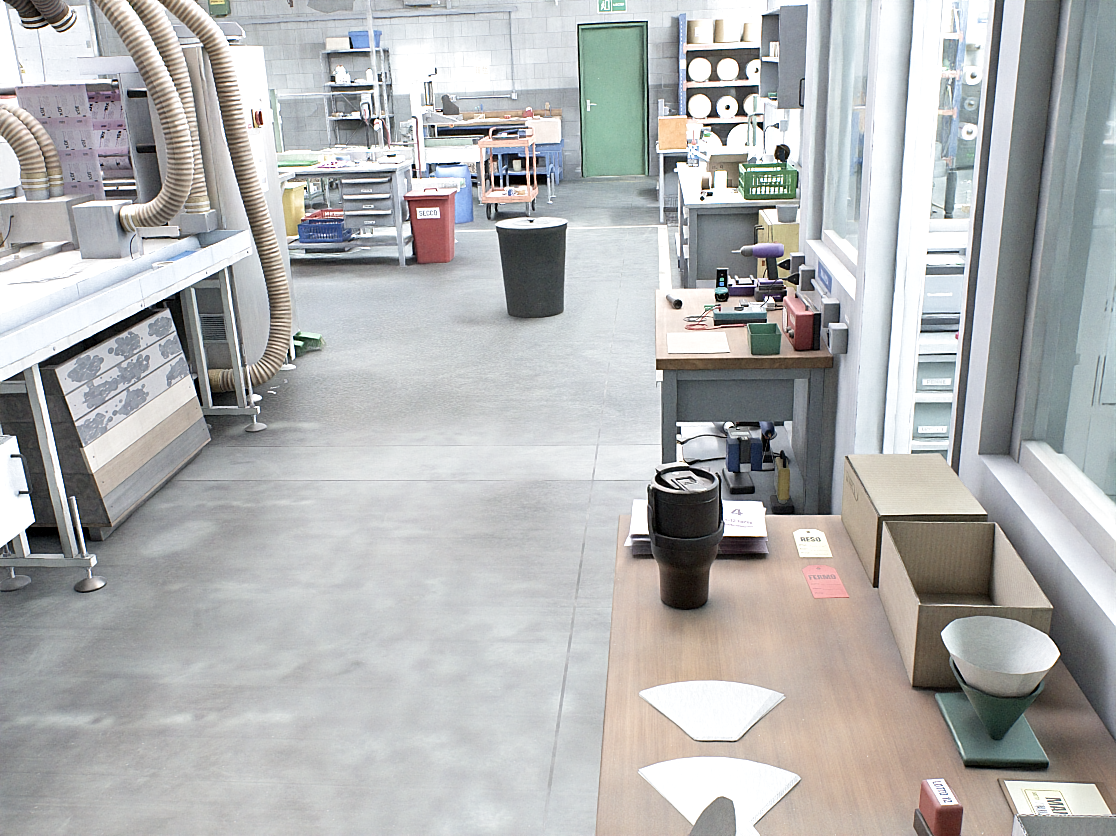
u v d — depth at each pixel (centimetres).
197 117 495.1
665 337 355.3
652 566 177.0
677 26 1417.4
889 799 120.3
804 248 402.0
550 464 457.9
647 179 1451.4
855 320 300.6
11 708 297.8
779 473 347.3
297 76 1487.4
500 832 242.0
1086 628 140.2
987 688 123.7
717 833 110.7
